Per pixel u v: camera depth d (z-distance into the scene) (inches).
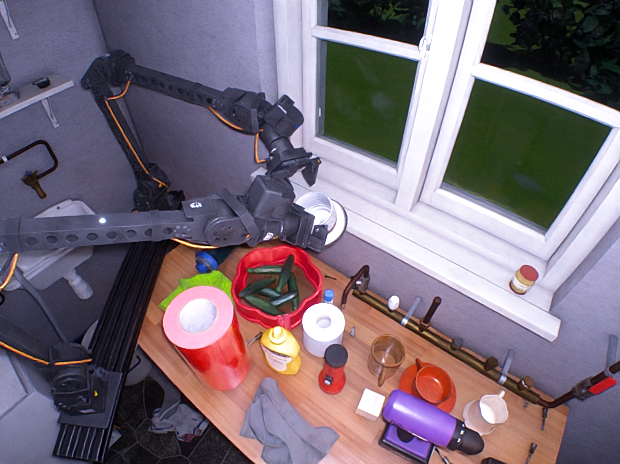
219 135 39.98
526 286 24.57
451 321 32.78
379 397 28.29
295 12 27.16
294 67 30.65
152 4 32.86
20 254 47.47
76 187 52.26
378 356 32.76
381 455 26.45
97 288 64.83
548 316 24.02
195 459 53.49
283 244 43.95
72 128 47.32
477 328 30.85
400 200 31.04
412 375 31.09
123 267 39.05
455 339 28.76
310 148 37.68
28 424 36.14
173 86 28.67
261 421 27.69
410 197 30.05
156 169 39.90
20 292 50.76
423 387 29.99
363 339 34.40
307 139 37.09
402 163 30.87
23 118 40.55
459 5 18.21
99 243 17.41
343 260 38.83
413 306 33.14
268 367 32.26
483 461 24.88
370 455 26.48
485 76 21.62
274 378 31.47
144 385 62.68
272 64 30.25
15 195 44.15
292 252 40.33
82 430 25.95
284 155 27.97
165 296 38.05
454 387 30.04
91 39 43.14
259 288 35.94
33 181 43.11
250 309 33.72
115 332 32.86
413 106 26.69
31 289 41.69
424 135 25.45
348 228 31.62
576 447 30.64
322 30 27.63
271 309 34.28
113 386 28.60
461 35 20.32
